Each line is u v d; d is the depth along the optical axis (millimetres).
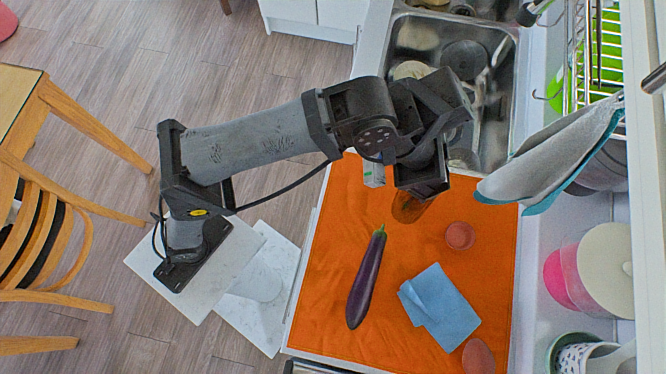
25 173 1062
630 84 285
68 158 1821
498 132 978
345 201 845
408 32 1096
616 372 609
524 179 532
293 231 1689
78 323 1556
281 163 1806
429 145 504
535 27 991
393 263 796
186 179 412
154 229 805
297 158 1815
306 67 2002
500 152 932
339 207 840
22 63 2021
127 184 1772
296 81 1971
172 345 1525
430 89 419
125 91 1955
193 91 1952
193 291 786
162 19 2122
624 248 587
